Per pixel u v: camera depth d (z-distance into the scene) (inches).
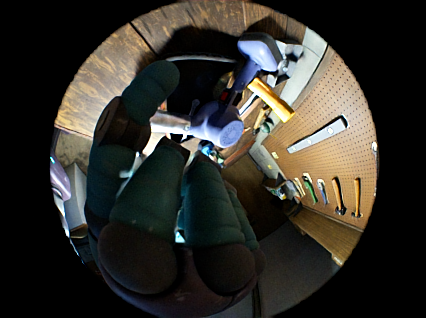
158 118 4.74
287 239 48.45
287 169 37.39
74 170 13.35
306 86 9.41
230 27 2.30
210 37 3.00
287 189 49.55
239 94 5.80
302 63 6.50
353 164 5.77
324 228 15.75
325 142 12.80
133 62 2.25
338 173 11.13
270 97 8.43
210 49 4.03
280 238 55.07
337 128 7.57
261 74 8.83
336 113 6.65
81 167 20.06
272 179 62.72
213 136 6.73
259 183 77.42
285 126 23.92
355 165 5.16
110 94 2.74
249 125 25.06
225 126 6.11
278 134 29.75
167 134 8.83
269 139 37.60
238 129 7.36
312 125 14.40
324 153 14.39
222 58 4.02
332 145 10.99
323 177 17.43
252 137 43.27
